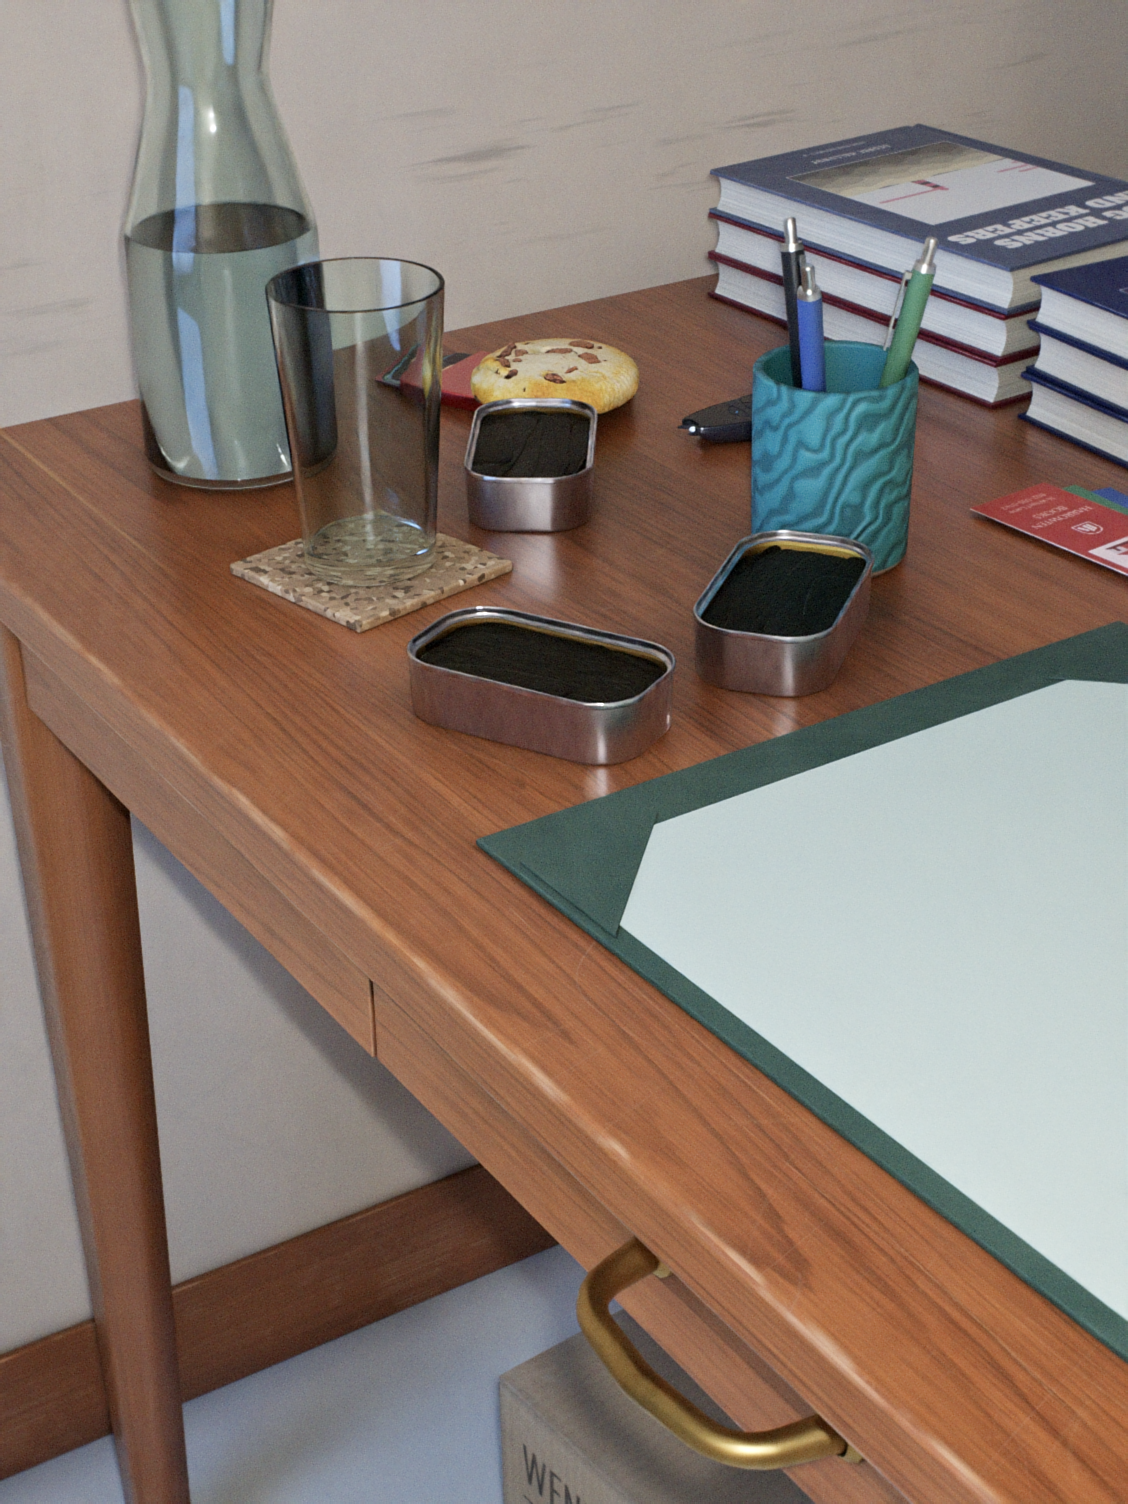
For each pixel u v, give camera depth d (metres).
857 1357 0.662
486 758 0.958
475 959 0.834
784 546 1.081
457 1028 0.817
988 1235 0.700
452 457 1.233
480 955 0.836
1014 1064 0.771
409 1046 0.950
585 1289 0.790
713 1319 0.796
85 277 1.350
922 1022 0.792
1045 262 1.260
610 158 1.504
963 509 1.166
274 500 1.188
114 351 1.377
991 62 1.635
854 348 1.106
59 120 1.307
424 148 1.432
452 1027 0.820
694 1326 0.809
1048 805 0.913
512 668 0.976
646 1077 0.774
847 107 1.586
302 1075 1.662
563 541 1.140
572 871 0.875
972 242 1.284
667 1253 0.731
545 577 1.105
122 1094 1.394
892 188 1.374
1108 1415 0.641
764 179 1.394
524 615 1.009
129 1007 1.371
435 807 0.925
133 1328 1.471
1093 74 1.688
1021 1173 0.724
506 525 1.148
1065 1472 0.624
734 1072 0.776
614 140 1.500
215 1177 1.656
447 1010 0.820
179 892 1.547
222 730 0.982
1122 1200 0.712
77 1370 1.648
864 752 0.950
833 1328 0.672
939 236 1.294
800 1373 0.681
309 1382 1.731
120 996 1.365
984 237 1.291
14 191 1.309
